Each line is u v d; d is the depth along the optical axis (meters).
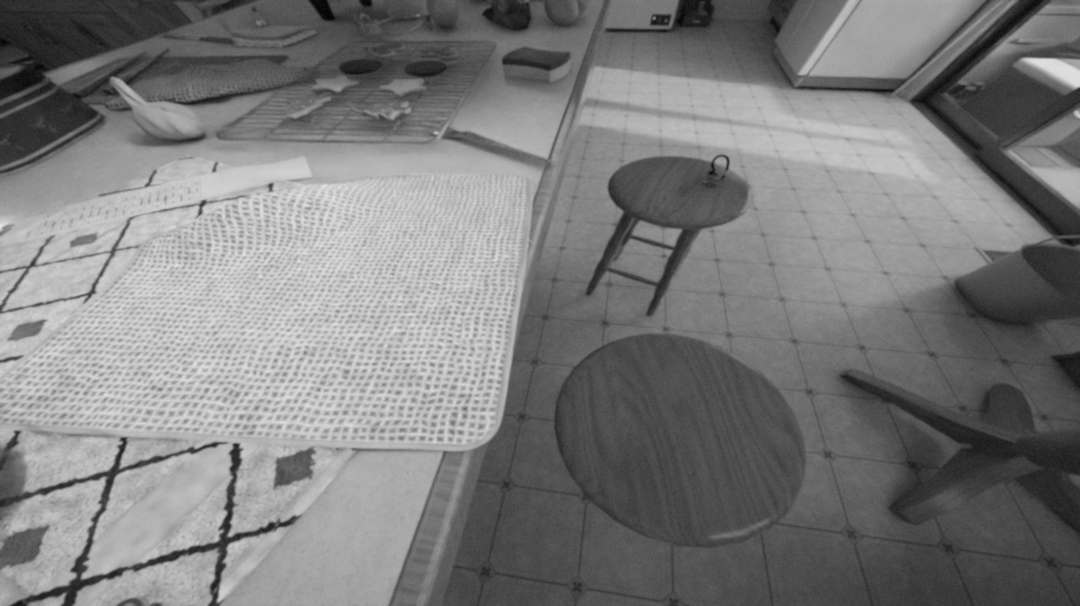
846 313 1.187
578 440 0.411
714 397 0.444
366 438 0.168
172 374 0.189
